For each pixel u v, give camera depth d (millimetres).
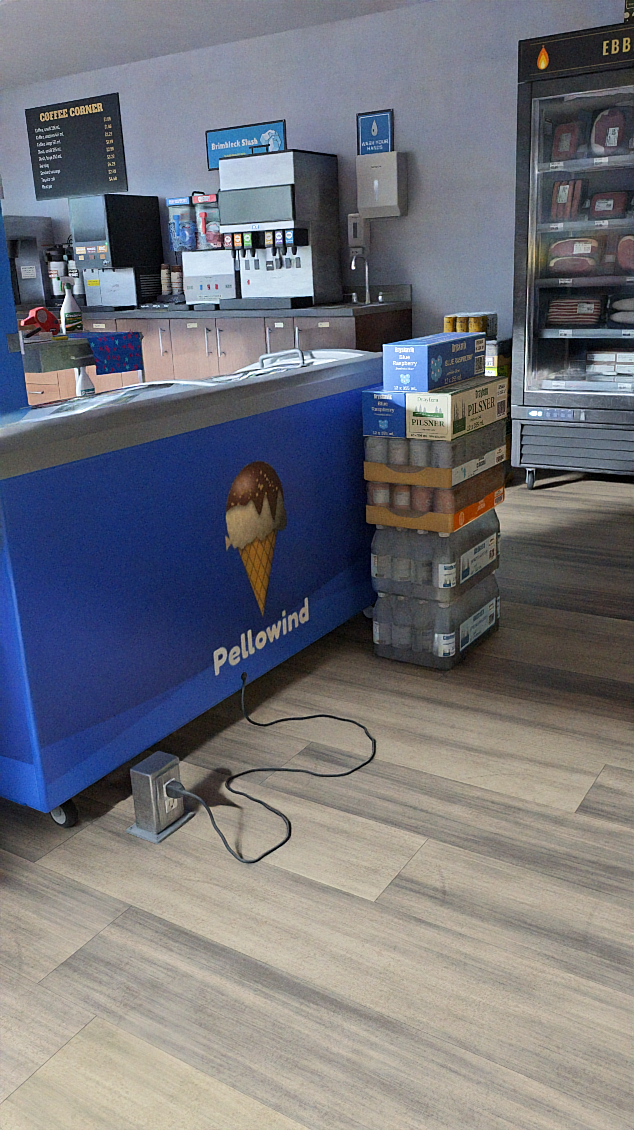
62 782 1898
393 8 5097
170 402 2037
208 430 2145
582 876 1769
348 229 5528
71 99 6478
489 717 2397
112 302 6256
